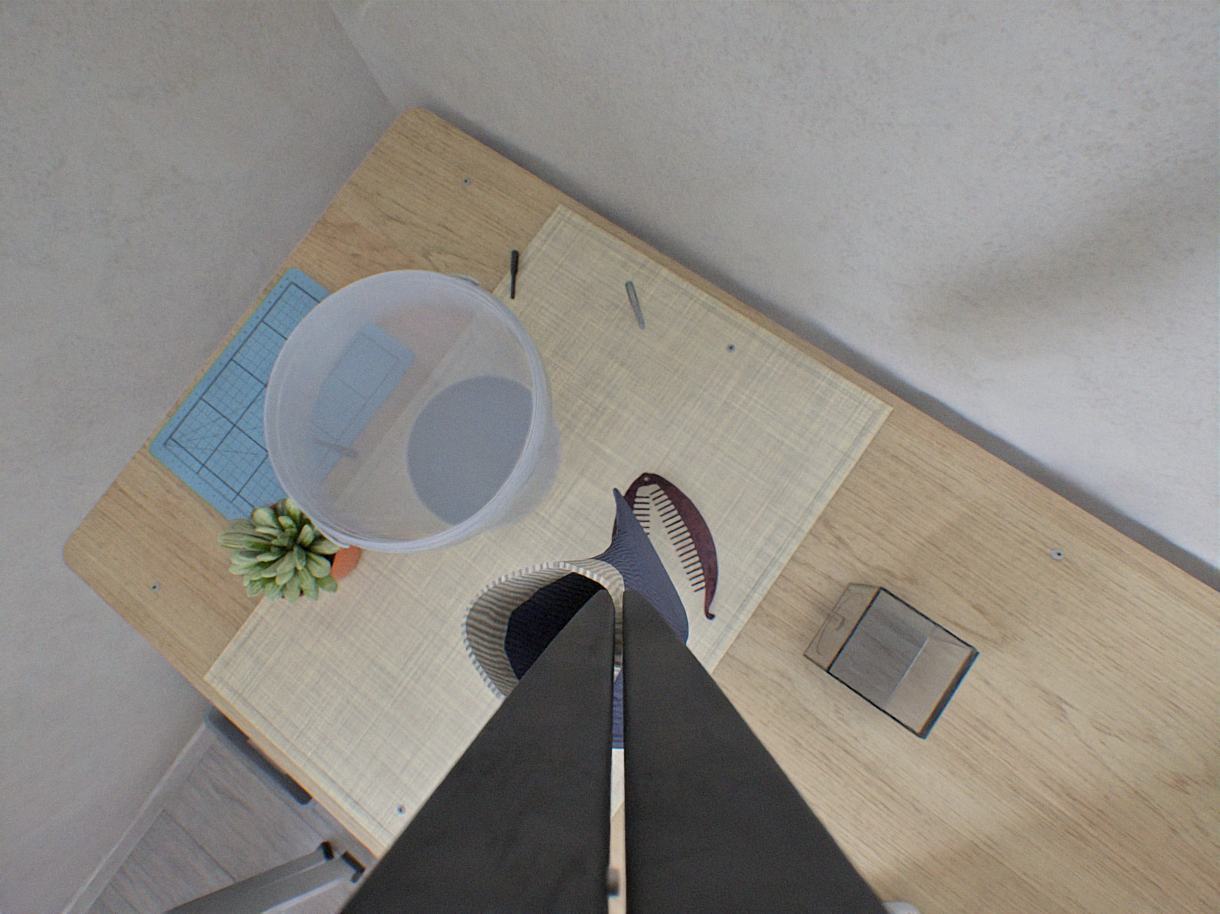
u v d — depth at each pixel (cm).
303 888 113.3
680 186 50.6
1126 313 33.5
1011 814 48.0
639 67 41.0
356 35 64.7
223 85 58.2
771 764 8.4
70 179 52.3
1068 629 49.7
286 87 63.5
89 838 119.4
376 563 57.1
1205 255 27.9
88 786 108.6
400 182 63.6
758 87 36.0
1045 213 31.2
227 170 63.5
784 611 52.4
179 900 132.8
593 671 11.3
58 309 57.7
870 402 54.3
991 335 42.3
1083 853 47.0
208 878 132.8
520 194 61.8
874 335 51.8
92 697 95.1
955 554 51.6
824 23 29.8
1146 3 21.4
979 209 33.6
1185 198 26.3
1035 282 35.6
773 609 52.5
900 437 53.6
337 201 64.1
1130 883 46.4
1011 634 50.1
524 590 19.4
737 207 48.1
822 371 55.2
